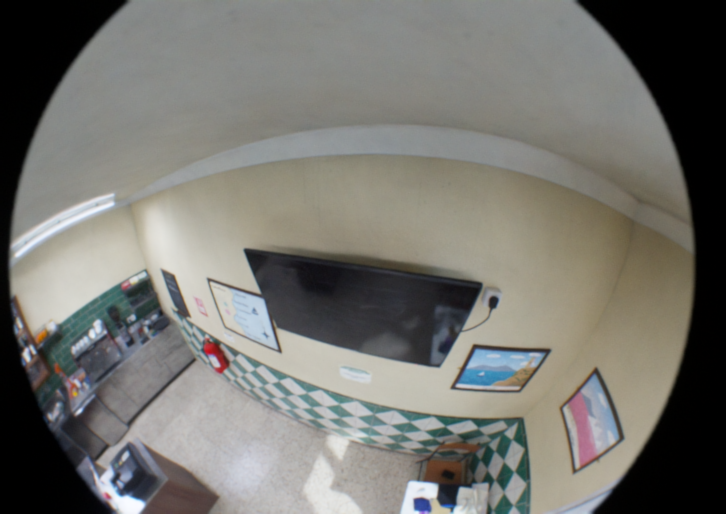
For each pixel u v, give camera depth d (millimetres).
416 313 653
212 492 859
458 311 590
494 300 641
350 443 1760
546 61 73
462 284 531
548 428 581
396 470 1419
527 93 161
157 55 65
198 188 1012
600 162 221
